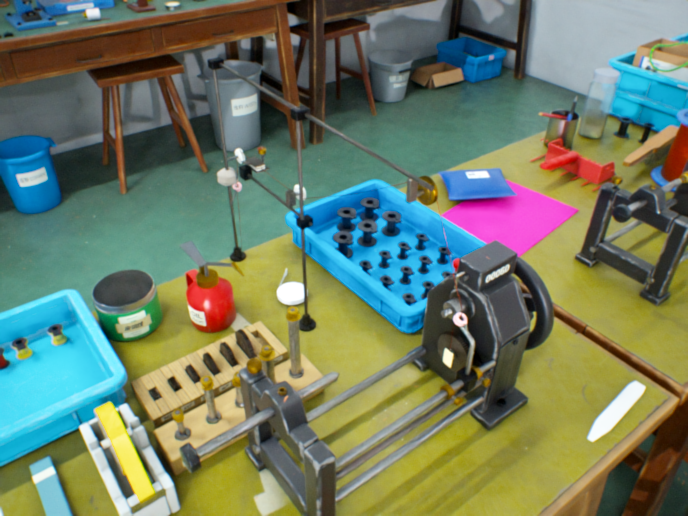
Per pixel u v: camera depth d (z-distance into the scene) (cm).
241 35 265.1
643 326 100.0
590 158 149.6
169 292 106.1
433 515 72.6
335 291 106.7
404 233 119.7
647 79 159.0
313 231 120.0
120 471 75.7
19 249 238.8
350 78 398.9
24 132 292.2
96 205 266.2
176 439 78.6
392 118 346.3
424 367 91.0
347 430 82.5
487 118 347.5
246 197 273.0
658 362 93.4
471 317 77.1
